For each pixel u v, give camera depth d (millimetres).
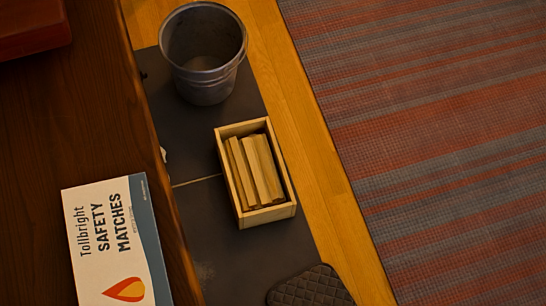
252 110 1911
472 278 1720
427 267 1730
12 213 537
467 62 2007
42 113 577
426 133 1898
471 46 2033
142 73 1843
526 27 2073
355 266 1731
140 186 527
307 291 1683
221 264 1717
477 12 2090
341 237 1764
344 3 2084
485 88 1970
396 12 2077
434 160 1863
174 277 520
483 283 1715
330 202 1805
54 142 565
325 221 1782
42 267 519
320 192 1817
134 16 2044
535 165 1866
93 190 525
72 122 574
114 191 525
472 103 1946
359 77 1970
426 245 1756
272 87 1951
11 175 551
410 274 1721
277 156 1760
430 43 2031
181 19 1822
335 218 1786
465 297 1698
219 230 1756
